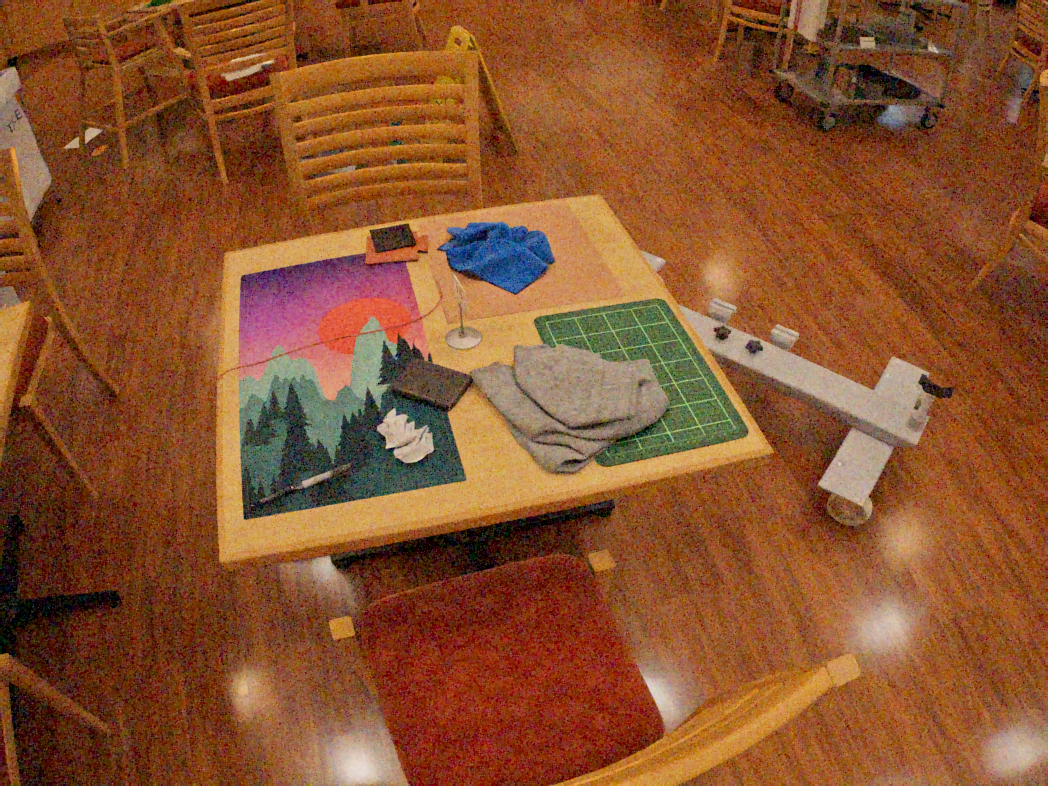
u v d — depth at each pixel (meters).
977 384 2.212
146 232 2.839
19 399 1.566
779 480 1.950
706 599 1.701
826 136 3.470
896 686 1.509
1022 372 2.256
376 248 1.451
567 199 1.612
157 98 3.976
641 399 1.131
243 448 1.108
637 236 2.750
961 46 5.115
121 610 1.635
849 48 3.126
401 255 1.443
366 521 1.019
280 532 1.002
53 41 5.100
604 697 1.068
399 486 1.062
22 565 1.701
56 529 1.794
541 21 4.722
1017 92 4.402
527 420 1.114
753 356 2.005
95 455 1.988
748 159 3.232
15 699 1.419
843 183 3.115
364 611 1.201
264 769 1.379
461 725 1.034
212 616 1.644
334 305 1.350
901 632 1.610
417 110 1.794
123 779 1.318
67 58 4.990
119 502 1.872
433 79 3.901
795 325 2.401
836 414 1.893
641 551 1.800
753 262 2.647
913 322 2.428
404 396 1.187
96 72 4.555
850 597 1.689
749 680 1.547
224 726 1.444
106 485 1.912
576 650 1.127
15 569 1.646
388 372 1.225
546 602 1.188
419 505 1.040
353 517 1.024
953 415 2.115
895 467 1.974
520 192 2.973
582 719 1.043
